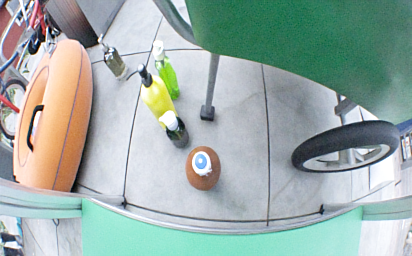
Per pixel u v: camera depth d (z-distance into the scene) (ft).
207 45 0.688
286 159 1.556
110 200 1.176
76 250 1.275
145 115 1.765
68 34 1.743
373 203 0.515
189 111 1.752
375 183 1.161
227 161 1.589
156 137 1.687
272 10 0.408
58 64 1.091
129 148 1.691
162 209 1.480
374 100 0.478
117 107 1.817
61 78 1.087
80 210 0.748
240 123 1.692
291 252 0.659
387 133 0.310
